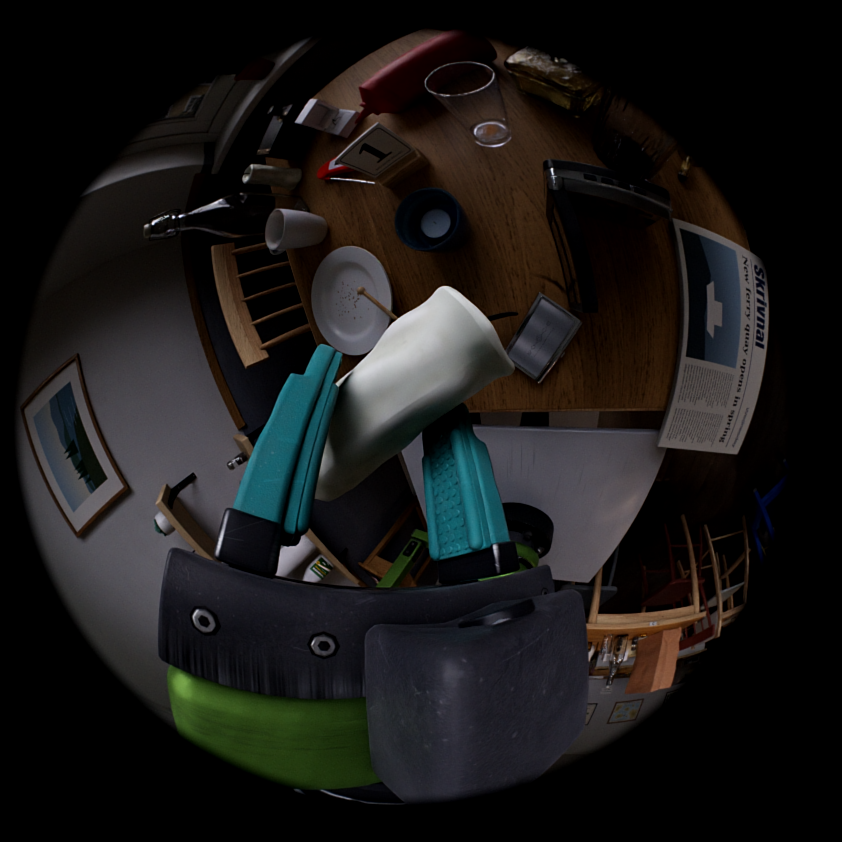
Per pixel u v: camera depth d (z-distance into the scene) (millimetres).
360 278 298
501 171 128
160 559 364
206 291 559
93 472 197
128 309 294
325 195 243
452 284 243
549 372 230
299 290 389
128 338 323
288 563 709
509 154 107
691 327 81
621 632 315
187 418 556
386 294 280
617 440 217
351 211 245
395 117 112
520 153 100
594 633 416
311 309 398
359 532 1236
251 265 696
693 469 444
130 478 339
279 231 250
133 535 295
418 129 121
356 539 1213
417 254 243
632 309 133
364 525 1273
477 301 238
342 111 104
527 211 146
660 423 558
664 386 137
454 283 241
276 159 216
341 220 261
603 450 236
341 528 1130
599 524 281
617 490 239
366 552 1272
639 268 105
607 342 170
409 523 1659
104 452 251
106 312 209
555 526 345
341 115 111
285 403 54
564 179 68
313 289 345
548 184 78
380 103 76
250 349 485
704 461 381
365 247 271
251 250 428
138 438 385
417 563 1762
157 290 381
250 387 770
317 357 73
